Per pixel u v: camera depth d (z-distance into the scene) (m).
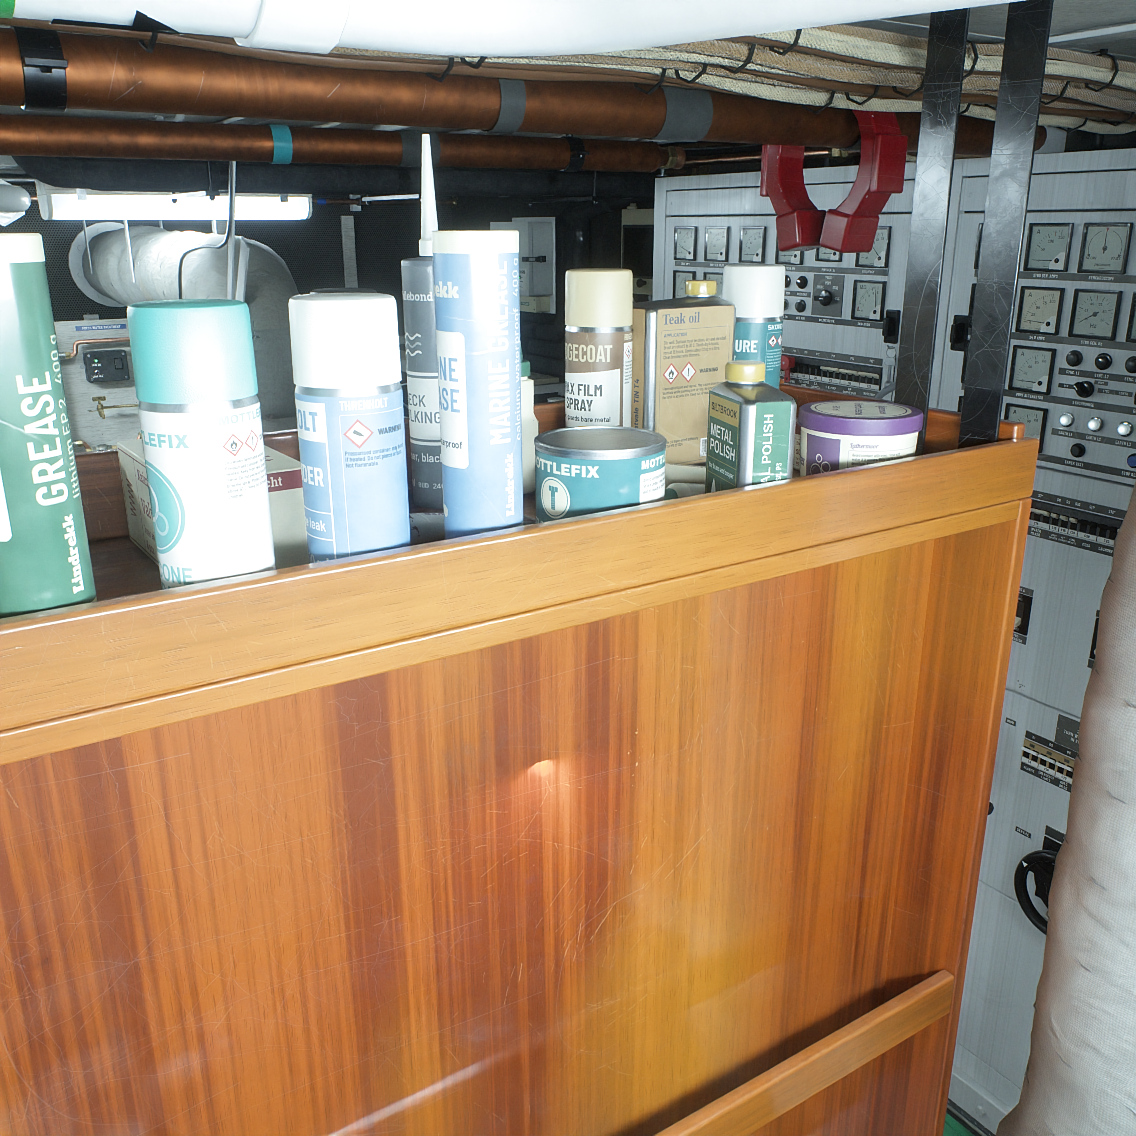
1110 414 1.739
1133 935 0.908
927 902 1.127
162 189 2.218
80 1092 0.685
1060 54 1.120
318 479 0.620
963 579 1.015
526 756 0.819
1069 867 0.979
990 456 0.903
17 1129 0.668
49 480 0.522
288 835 0.721
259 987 0.740
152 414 0.554
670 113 1.207
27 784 0.615
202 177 2.232
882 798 1.102
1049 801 1.968
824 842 1.066
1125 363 1.692
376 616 0.614
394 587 0.616
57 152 1.543
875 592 1.005
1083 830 0.949
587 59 0.942
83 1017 0.673
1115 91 1.283
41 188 2.526
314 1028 0.776
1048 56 1.113
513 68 0.974
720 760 0.946
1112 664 0.901
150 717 0.556
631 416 1.030
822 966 1.123
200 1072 0.732
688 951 0.992
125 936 0.674
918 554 1.027
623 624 0.839
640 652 0.857
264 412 2.413
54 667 0.522
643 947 0.955
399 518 0.642
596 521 0.687
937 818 1.094
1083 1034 0.967
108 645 0.534
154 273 2.789
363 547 0.630
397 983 0.808
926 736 1.088
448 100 1.060
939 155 0.949
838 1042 1.020
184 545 0.573
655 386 1.004
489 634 0.662
